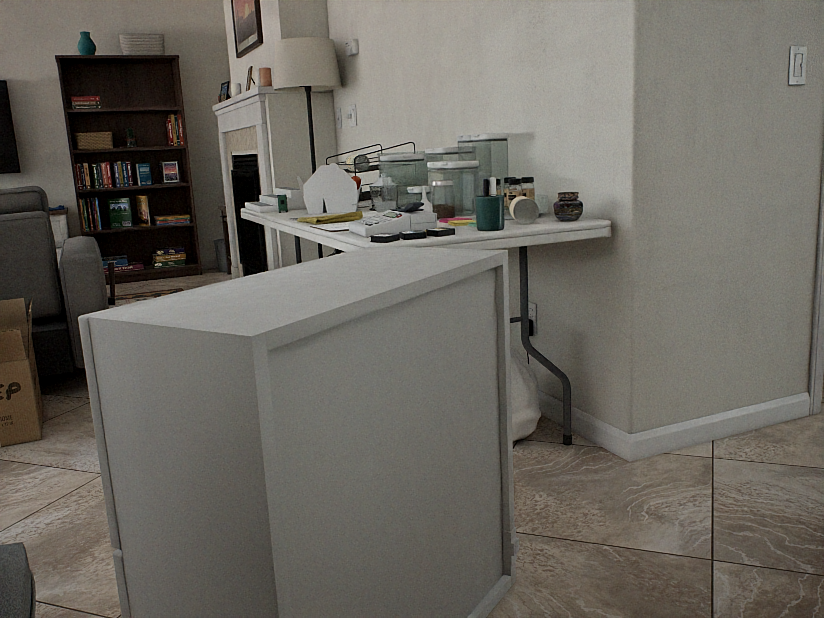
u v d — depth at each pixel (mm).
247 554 1023
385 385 1234
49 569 1873
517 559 1812
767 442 2415
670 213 2236
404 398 1287
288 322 1000
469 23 2900
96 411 1137
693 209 2269
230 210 5738
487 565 1626
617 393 2353
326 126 4508
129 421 1101
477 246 2043
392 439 1263
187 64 6414
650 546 1839
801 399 2596
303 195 3010
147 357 1049
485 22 2790
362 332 1168
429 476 1380
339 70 4335
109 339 1086
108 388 1111
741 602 1603
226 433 995
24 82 5952
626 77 2129
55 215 5820
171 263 6377
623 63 2133
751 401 2513
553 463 2339
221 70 6533
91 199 6032
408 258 1521
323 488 1110
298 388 1046
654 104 2145
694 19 2151
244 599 1046
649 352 2296
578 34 2300
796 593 1624
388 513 1268
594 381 2456
